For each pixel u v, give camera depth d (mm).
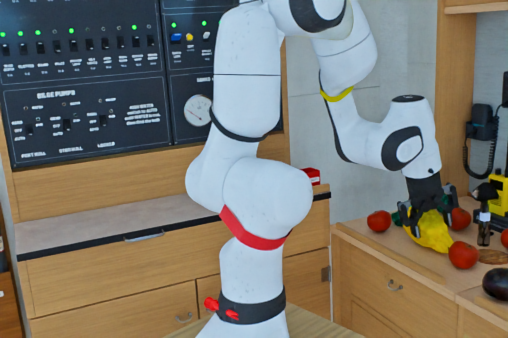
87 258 1249
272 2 874
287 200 830
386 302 1352
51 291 1232
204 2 1455
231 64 849
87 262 1251
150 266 1318
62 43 1333
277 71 874
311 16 838
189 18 1448
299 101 1957
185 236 1338
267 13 860
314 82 1965
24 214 1383
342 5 864
